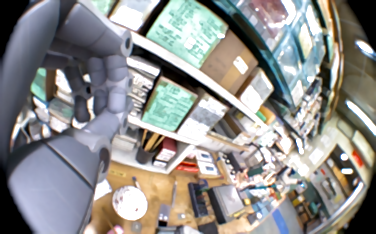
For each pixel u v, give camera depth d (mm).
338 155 1405
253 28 173
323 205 1168
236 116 713
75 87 54
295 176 1379
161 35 194
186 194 435
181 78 443
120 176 335
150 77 264
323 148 1061
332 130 966
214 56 250
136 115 290
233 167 776
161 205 323
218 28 205
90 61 51
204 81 255
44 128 166
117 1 131
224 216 356
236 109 683
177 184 457
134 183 348
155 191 371
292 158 1598
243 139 528
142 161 398
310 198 1888
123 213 167
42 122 196
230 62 265
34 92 128
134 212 179
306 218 1385
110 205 229
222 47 240
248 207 527
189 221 324
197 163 575
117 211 164
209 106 305
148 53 406
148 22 201
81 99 60
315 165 1098
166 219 284
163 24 182
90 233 112
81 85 58
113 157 355
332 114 991
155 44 190
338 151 1355
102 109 64
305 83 368
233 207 406
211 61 256
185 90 267
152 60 329
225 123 597
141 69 235
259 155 1199
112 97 62
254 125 388
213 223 347
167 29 190
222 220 350
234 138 508
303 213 1648
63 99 220
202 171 553
